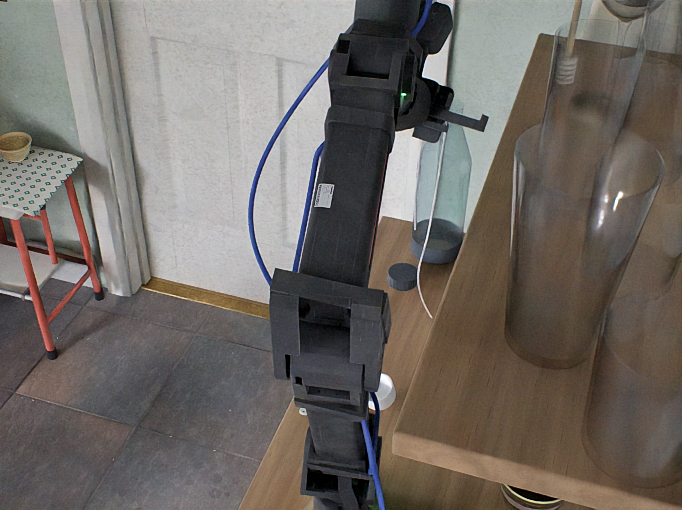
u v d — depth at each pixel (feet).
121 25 7.297
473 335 2.108
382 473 3.655
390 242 4.783
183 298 8.790
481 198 2.520
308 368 2.432
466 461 1.867
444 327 2.126
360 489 3.288
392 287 4.504
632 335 2.119
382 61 2.593
